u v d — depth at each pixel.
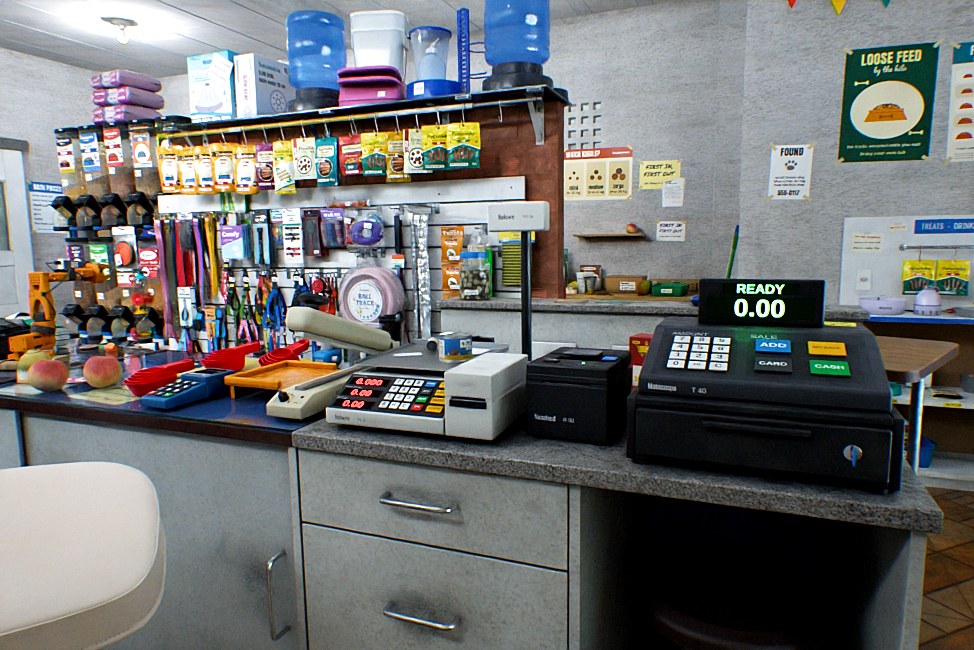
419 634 1.133
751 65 3.609
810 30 3.479
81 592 0.847
